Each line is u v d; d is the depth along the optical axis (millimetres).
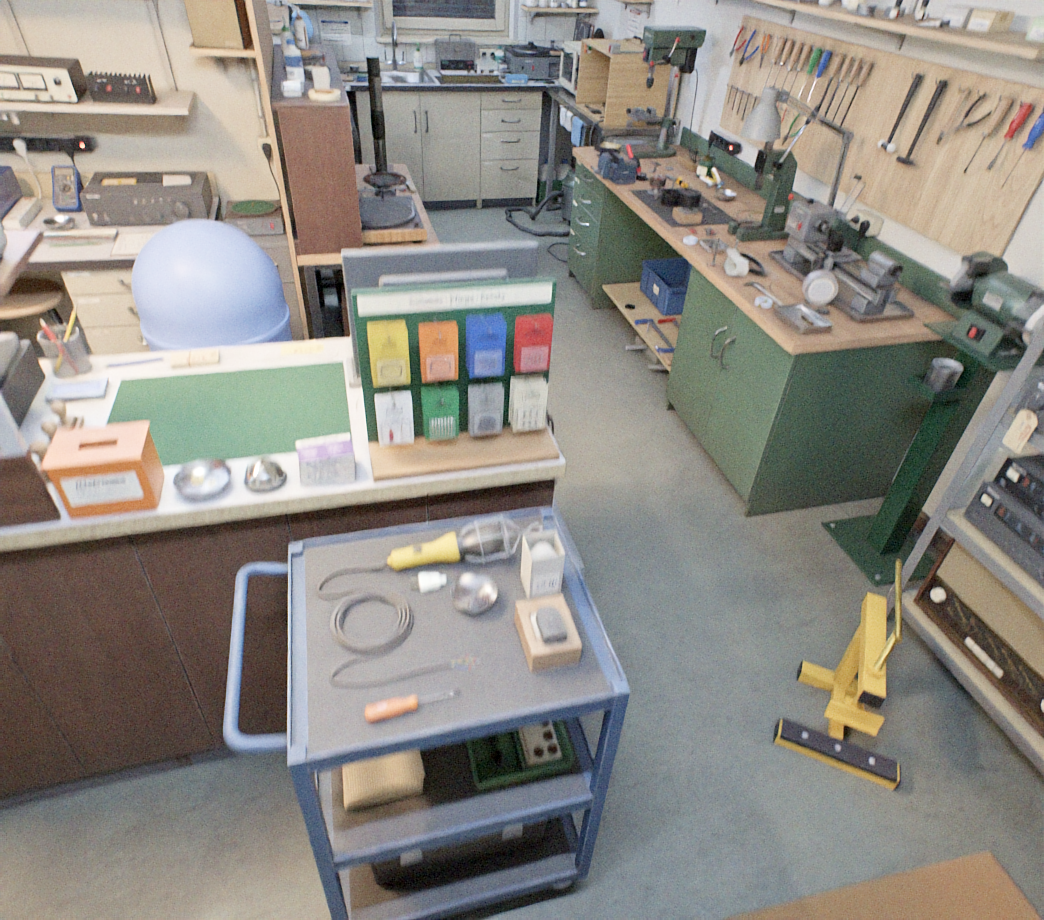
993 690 2132
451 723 1152
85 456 1284
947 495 2135
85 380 1688
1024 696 2055
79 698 1660
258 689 1803
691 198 3154
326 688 1193
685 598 2506
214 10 2651
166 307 2170
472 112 5156
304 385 1738
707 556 2676
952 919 1751
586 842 1536
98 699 1678
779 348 2470
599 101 4698
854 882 1806
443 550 1393
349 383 1734
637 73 4129
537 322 1389
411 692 1194
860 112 2876
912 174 2661
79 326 3427
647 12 4545
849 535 2792
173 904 1698
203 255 2164
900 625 1775
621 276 4201
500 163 5426
